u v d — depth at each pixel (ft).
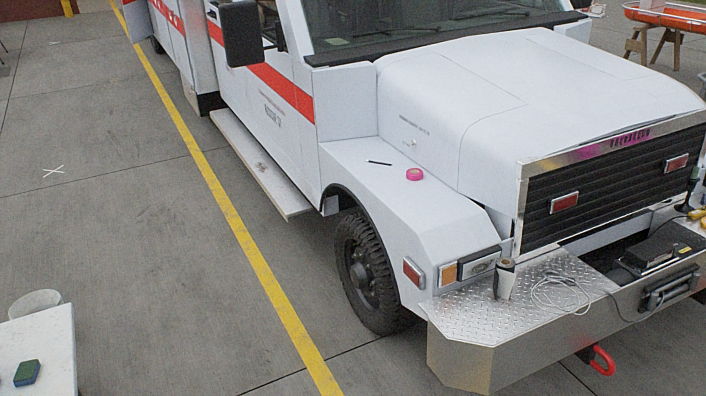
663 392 8.673
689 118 8.160
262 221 13.730
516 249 7.597
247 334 10.220
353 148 9.599
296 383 9.149
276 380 9.260
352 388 9.007
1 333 7.044
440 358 6.855
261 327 10.369
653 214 8.951
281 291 11.279
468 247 7.256
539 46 10.048
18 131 19.952
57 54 29.952
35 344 6.841
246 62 9.733
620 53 25.451
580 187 7.701
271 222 13.670
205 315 10.735
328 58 9.480
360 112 9.756
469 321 6.782
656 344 9.567
